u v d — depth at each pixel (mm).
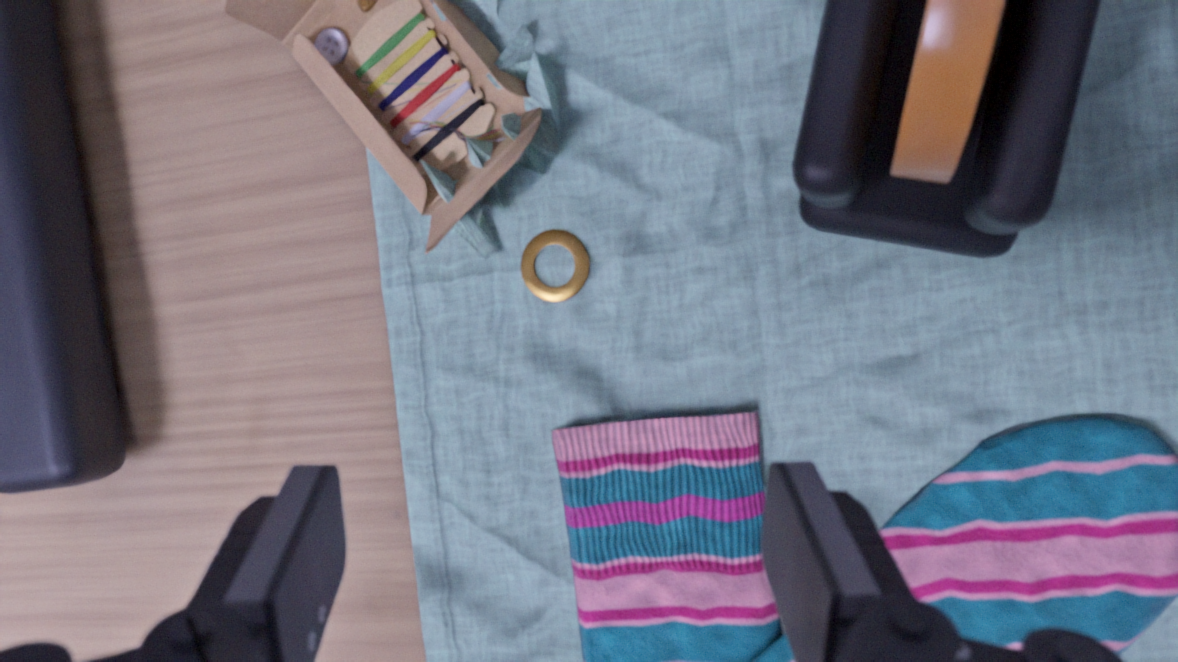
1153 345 231
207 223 316
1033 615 236
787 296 257
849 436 254
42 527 346
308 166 302
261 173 308
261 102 306
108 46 324
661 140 265
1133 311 232
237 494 318
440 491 293
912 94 162
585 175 272
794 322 257
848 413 254
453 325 288
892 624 113
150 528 330
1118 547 230
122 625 337
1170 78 226
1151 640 235
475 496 290
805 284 255
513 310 282
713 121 260
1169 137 227
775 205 256
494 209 281
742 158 258
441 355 290
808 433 257
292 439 310
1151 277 230
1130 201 230
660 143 265
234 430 317
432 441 293
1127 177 230
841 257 252
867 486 254
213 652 108
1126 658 237
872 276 250
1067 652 108
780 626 261
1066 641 109
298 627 129
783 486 146
